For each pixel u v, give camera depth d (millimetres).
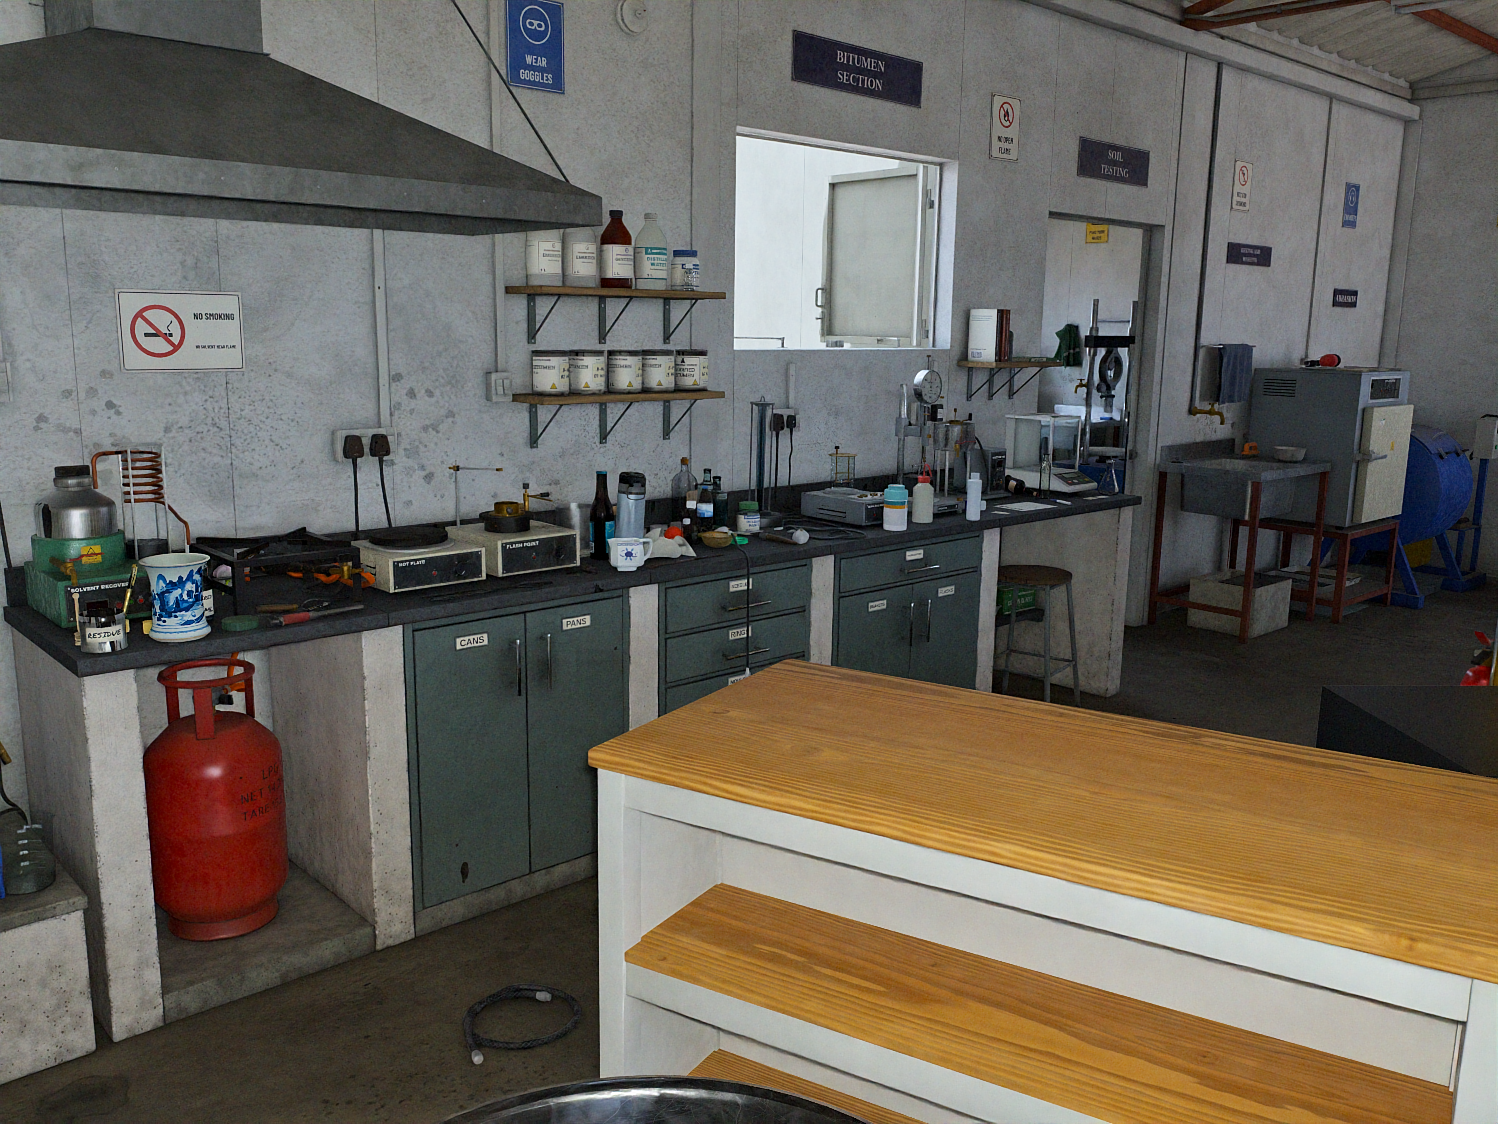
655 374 3954
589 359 3764
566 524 3692
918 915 1986
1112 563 5170
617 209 3930
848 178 5407
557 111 3731
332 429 3404
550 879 3400
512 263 3705
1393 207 7961
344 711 3035
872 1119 2045
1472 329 7749
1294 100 6850
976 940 1940
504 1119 1077
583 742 3397
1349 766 1870
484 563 3237
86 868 2658
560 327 3852
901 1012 1776
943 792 1739
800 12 4324
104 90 2459
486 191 2911
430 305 3546
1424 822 1661
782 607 3846
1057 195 5498
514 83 3615
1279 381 6767
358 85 3311
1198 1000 1775
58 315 2912
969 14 4923
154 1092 2498
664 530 3951
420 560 3108
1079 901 1541
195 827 2874
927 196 5128
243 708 3352
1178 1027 1749
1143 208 5984
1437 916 1393
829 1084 2126
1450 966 1321
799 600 3893
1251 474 6076
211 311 3141
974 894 1613
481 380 3693
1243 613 6195
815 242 6161
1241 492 6175
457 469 3418
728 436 4392
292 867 3366
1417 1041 1633
